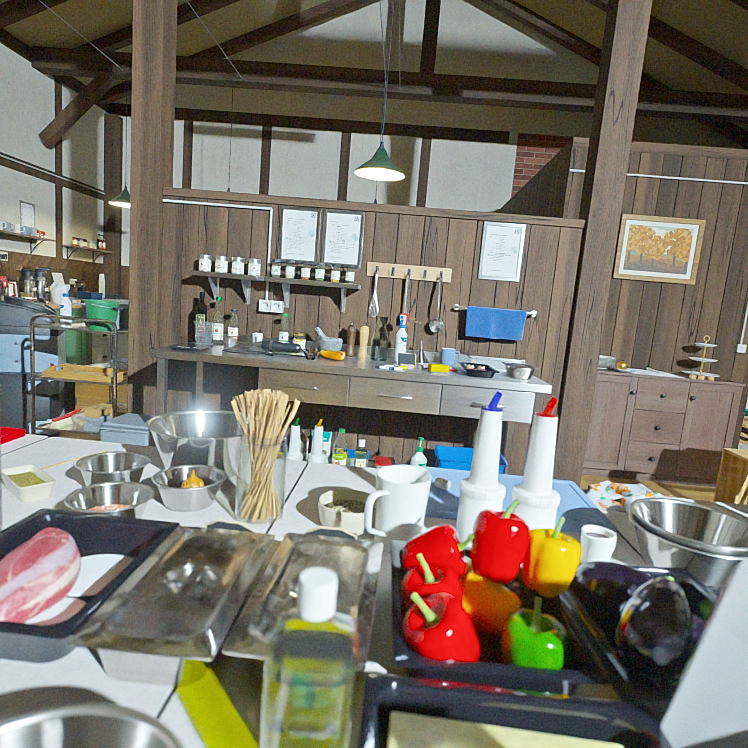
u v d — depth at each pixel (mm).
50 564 754
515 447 3179
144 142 2991
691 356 4357
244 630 654
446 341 3110
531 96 5534
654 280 4257
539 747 538
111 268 7457
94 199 7121
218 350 2764
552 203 4616
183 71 5675
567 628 723
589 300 2992
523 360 3066
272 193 7368
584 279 2977
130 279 3110
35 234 5799
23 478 1166
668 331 4336
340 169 7272
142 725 473
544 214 4861
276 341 2889
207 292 3138
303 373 2561
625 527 1253
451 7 6906
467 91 5559
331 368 2538
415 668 644
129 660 623
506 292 3049
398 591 774
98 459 1260
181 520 1089
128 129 7342
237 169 7345
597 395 3994
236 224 3072
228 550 853
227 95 7209
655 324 4336
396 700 582
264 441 1083
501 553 768
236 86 5814
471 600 770
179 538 871
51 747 469
